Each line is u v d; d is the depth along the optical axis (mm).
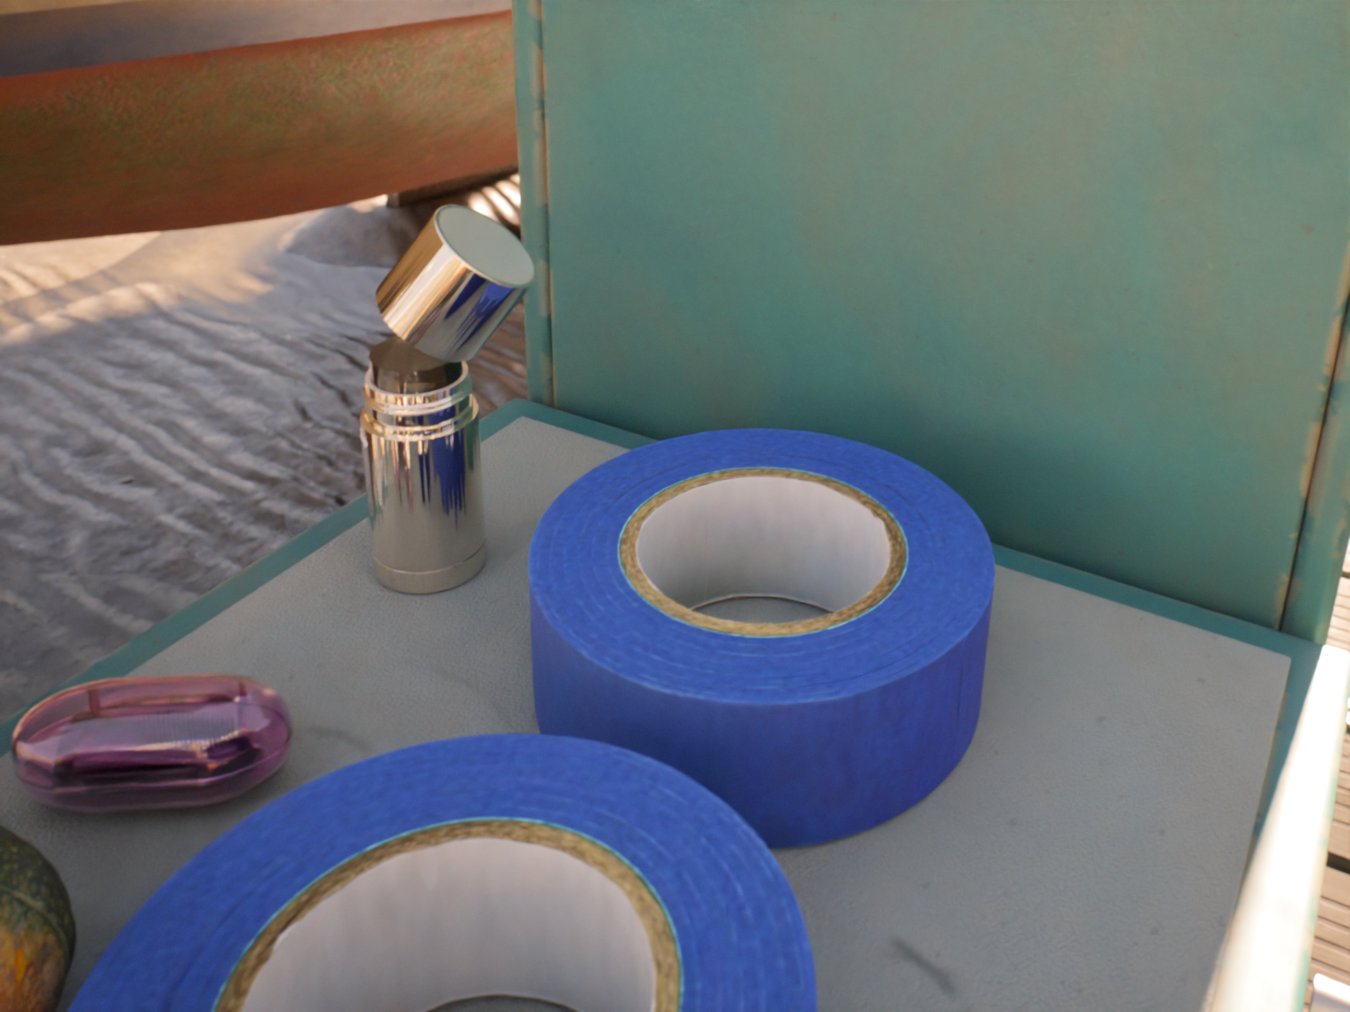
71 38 1225
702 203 507
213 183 1741
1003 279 458
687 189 508
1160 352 440
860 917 322
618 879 270
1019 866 339
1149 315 438
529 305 565
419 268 395
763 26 471
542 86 528
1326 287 408
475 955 290
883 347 489
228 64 1413
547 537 384
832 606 431
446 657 405
